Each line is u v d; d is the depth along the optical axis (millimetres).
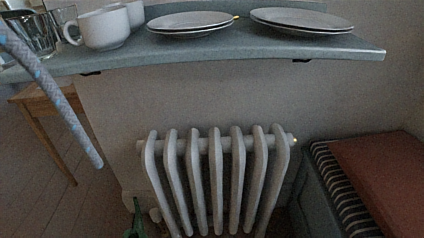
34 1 4594
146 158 536
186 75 606
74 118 74
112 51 337
